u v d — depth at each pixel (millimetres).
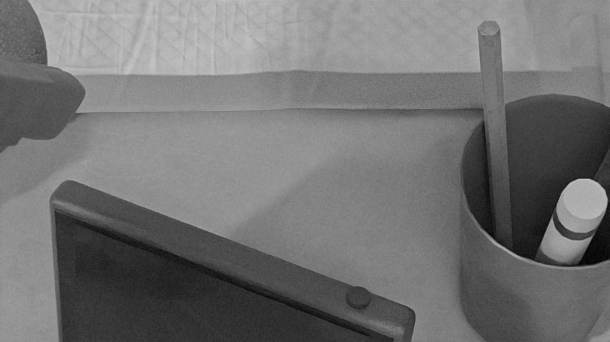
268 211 571
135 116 600
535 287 466
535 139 505
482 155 495
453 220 567
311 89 598
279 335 452
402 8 622
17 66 376
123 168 585
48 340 541
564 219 423
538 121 496
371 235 564
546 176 524
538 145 508
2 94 362
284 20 618
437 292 549
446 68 604
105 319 488
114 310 482
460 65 605
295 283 439
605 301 498
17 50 413
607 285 475
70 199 459
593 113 486
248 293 445
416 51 608
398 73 603
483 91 457
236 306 452
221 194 577
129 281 468
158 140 592
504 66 604
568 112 490
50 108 402
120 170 584
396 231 565
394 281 552
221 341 468
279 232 566
